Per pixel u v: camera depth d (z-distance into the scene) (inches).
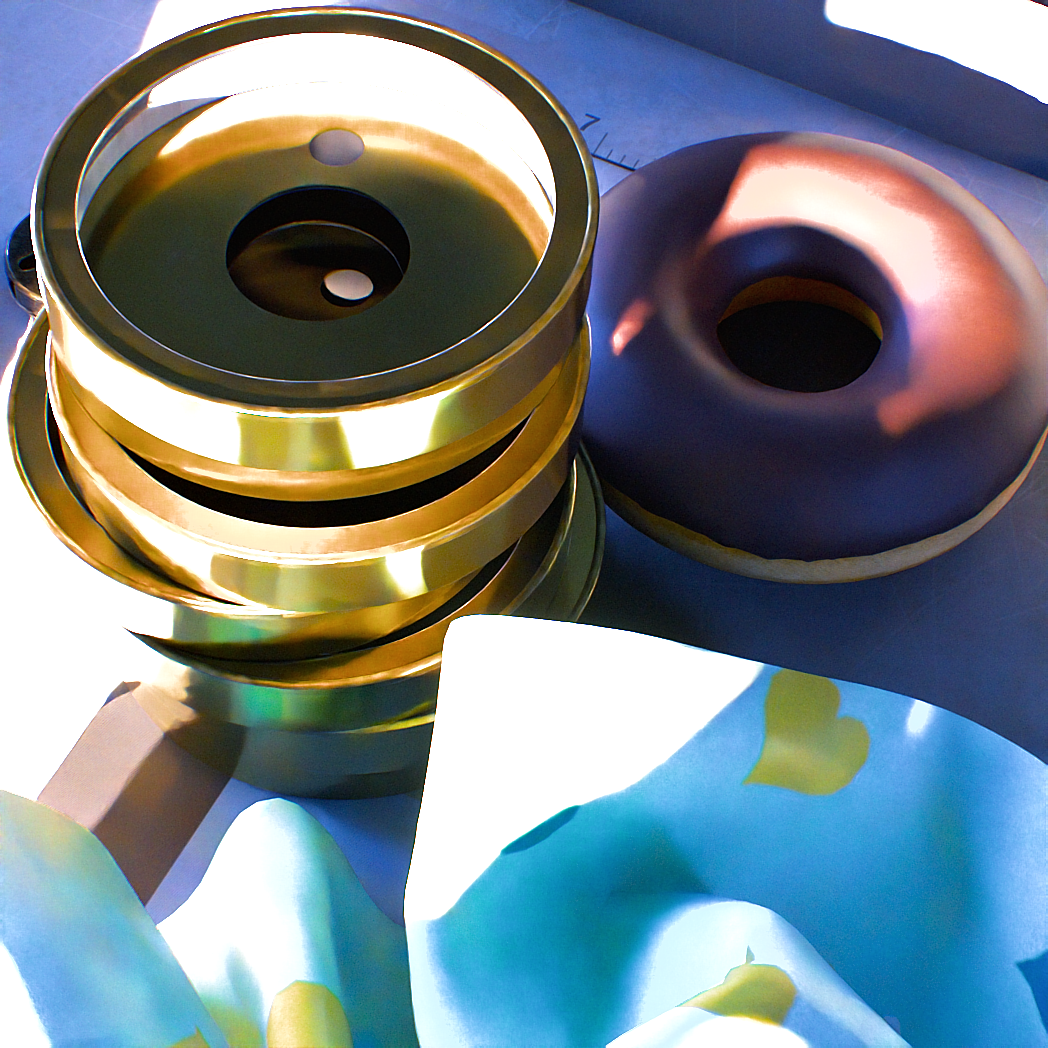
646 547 20.81
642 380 19.86
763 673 17.41
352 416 16.29
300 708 18.10
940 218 20.74
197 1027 16.02
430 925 16.71
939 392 19.76
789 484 19.49
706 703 17.14
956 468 19.69
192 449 16.77
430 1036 16.61
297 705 18.07
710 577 20.65
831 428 19.56
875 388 19.91
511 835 16.84
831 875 18.29
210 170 18.18
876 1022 15.59
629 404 19.86
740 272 21.00
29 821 16.24
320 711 18.13
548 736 16.85
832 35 22.95
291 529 17.22
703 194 20.87
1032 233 22.62
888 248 20.83
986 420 19.79
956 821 18.12
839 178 21.01
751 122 23.32
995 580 20.65
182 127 18.43
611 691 16.98
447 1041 16.54
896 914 18.26
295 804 18.43
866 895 18.30
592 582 19.15
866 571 19.98
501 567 19.15
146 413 16.72
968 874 18.09
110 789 19.44
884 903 18.28
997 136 22.90
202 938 18.55
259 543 17.15
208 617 17.64
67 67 23.73
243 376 16.44
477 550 17.58
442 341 17.32
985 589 20.60
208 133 18.40
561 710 16.91
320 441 16.48
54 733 19.83
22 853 15.87
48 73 23.68
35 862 15.91
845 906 18.32
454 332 17.36
